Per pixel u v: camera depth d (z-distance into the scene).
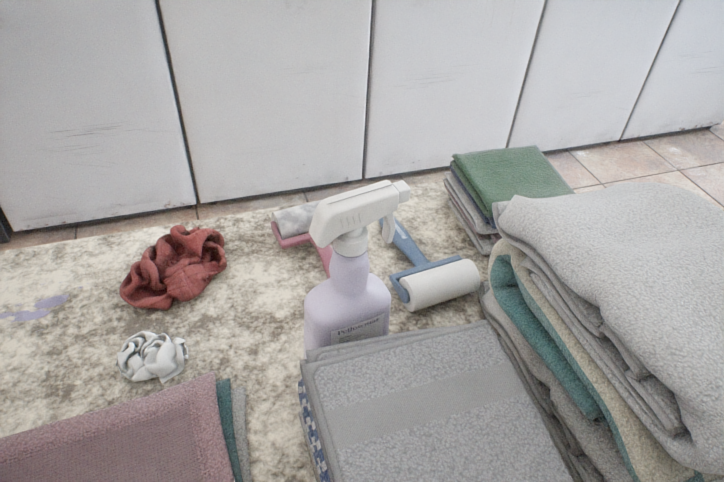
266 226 0.850
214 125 1.967
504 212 0.626
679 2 2.289
